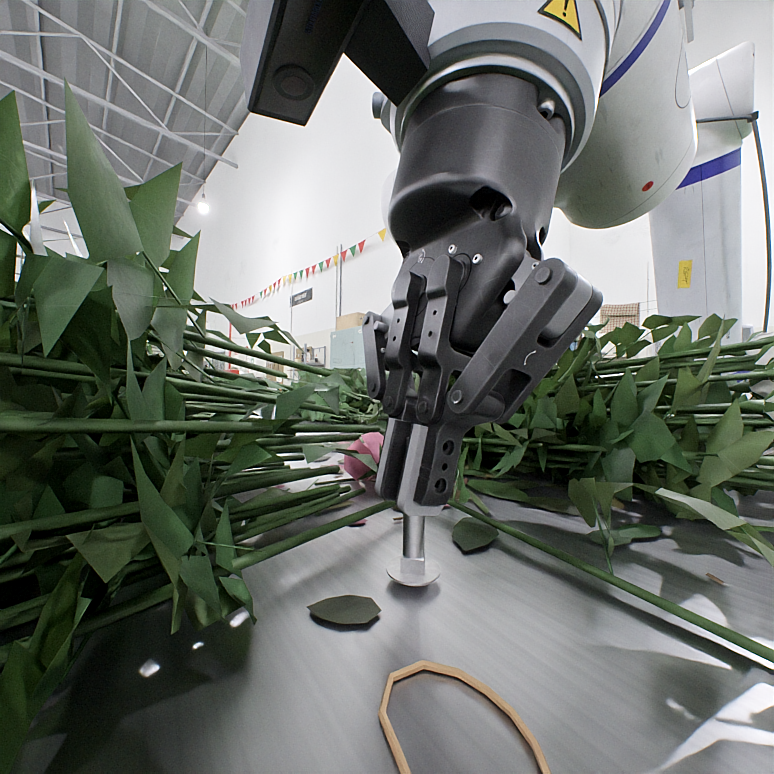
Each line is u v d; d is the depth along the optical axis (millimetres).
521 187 123
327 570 157
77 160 90
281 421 164
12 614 113
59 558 134
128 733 81
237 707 88
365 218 5147
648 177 243
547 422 279
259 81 142
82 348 116
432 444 133
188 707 88
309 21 118
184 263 155
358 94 5327
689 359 326
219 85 7950
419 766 75
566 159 159
